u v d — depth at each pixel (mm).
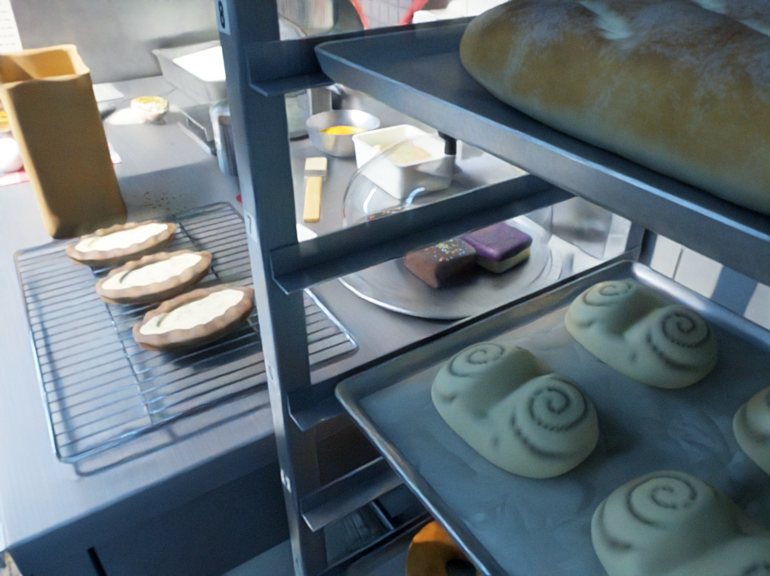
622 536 315
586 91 210
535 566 334
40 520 448
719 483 379
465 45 269
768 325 627
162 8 1408
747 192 173
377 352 608
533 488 376
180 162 1011
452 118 228
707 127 176
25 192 916
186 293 694
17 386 567
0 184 935
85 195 787
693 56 179
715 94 172
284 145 334
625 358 449
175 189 924
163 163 1007
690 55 180
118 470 487
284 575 819
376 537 867
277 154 335
